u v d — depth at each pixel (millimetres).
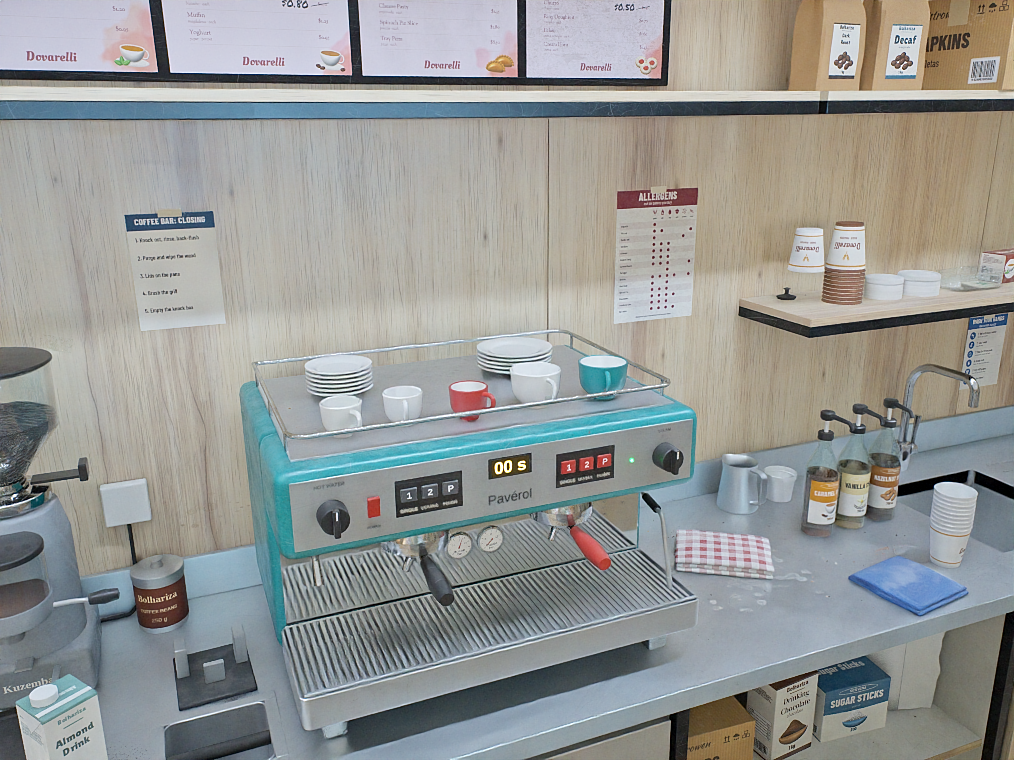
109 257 1505
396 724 1347
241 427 1674
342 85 1578
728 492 2049
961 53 1887
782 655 1510
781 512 2057
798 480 2239
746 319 2081
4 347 1396
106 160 1464
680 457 1378
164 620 1591
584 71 1726
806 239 1896
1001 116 2224
